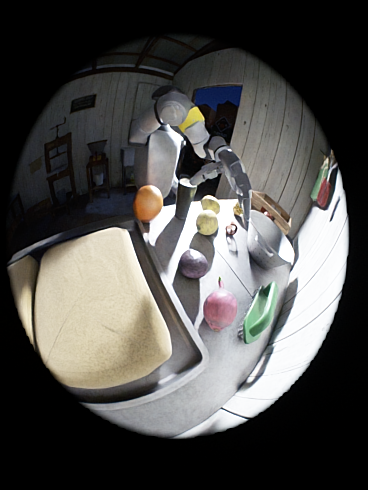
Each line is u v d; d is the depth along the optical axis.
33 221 1.021
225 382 0.107
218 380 0.113
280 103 0.310
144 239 0.280
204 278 0.279
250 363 0.129
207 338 0.179
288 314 0.167
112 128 1.586
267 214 0.550
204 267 0.242
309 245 0.256
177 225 0.402
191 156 3.316
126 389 0.080
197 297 0.241
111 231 0.236
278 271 0.342
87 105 0.904
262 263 0.318
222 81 0.673
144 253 0.289
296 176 0.513
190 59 0.721
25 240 0.686
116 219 0.360
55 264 0.135
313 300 0.089
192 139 0.252
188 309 0.219
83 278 0.146
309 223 0.363
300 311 0.120
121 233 0.240
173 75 1.243
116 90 1.042
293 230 0.647
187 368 0.129
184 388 0.103
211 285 0.268
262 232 0.429
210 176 0.263
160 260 0.291
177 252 0.321
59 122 0.681
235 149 1.005
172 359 0.141
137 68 0.826
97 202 1.881
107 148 1.795
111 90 0.984
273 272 0.334
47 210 1.270
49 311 0.076
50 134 0.663
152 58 0.687
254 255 0.343
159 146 0.360
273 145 0.615
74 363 0.051
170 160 0.431
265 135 0.643
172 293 0.203
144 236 0.286
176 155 0.451
